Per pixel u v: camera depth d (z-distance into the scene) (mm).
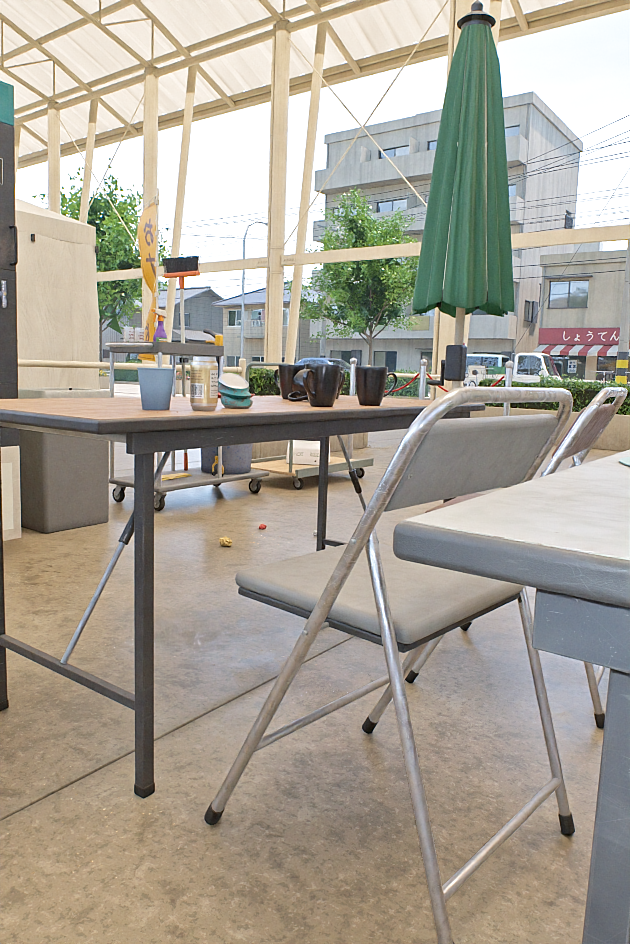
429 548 382
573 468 655
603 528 391
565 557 339
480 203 2644
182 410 1341
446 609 1015
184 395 4238
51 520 3189
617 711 365
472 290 2650
